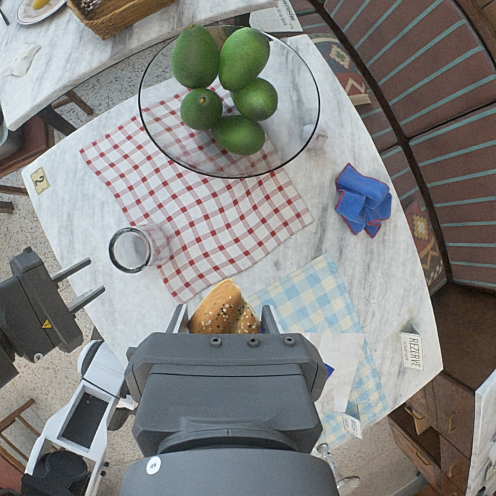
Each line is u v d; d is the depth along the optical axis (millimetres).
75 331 219
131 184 406
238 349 128
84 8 329
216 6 386
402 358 514
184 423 83
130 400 889
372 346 498
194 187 421
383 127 761
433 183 725
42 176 380
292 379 111
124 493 54
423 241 720
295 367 118
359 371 500
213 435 75
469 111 504
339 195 455
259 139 361
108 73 1028
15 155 614
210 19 397
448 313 810
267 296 455
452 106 509
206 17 388
